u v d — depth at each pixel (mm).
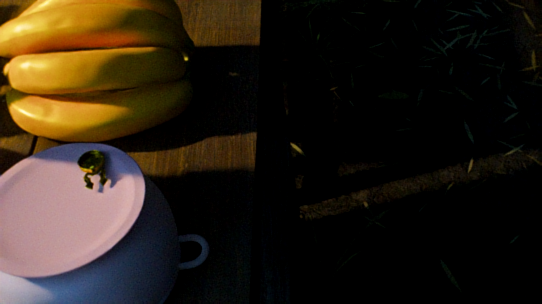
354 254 1542
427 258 1564
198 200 541
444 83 1958
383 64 2043
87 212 452
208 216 529
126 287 440
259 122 599
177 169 566
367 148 1817
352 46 2117
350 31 2170
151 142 592
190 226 524
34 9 626
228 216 527
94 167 469
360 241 1616
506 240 1573
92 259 421
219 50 670
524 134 1788
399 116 1886
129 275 440
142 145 590
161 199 481
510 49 2029
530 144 1765
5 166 591
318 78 2031
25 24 592
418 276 1534
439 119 1862
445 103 1902
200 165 567
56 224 448
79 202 459
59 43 589
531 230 1584
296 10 2279
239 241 509
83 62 563
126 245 441
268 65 1119
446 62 2019
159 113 585
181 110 601
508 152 1752
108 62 564
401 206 1674
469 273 1524
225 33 688
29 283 429
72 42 586
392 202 1685
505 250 1555
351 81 2003
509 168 1718
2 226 450
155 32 586
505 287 1490
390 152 1799
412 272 1543
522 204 1637
